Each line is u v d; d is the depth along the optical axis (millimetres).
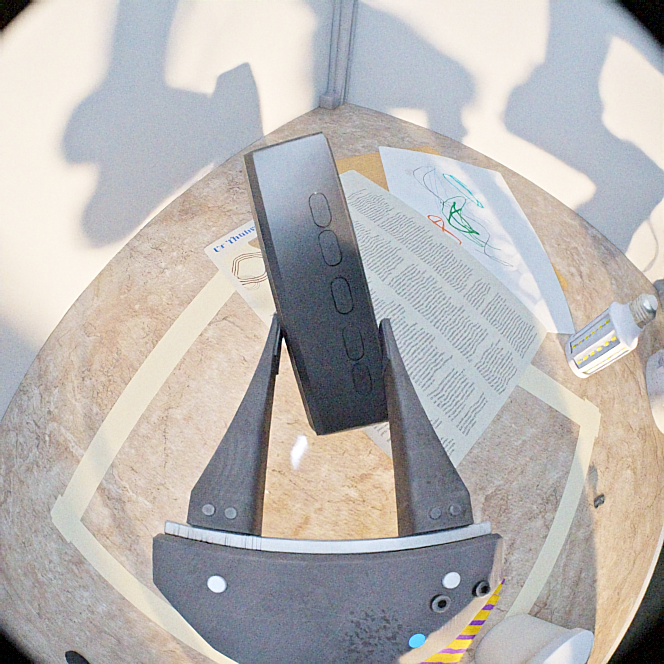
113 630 110
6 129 85
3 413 181
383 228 301
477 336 250
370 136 406
